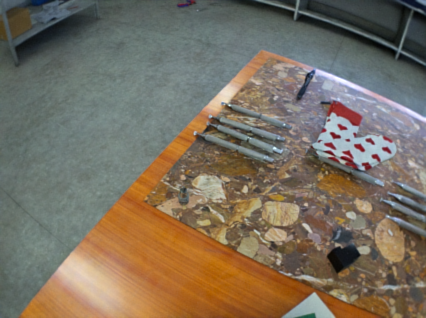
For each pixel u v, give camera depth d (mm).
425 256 353
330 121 532
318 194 425
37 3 3144
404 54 2644
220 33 2474
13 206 1240
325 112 556
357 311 309
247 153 450
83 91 1843
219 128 497
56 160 1444
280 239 375
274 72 641
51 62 2110
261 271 347
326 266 350
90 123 1638
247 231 382
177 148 475
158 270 342
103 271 336
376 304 312
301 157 473
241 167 453
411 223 392
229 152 473
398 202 419
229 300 322
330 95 597
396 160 481
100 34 2429
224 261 354
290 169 455
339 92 609
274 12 2946
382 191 433
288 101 571
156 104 1768
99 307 306
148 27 2522
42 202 1271
